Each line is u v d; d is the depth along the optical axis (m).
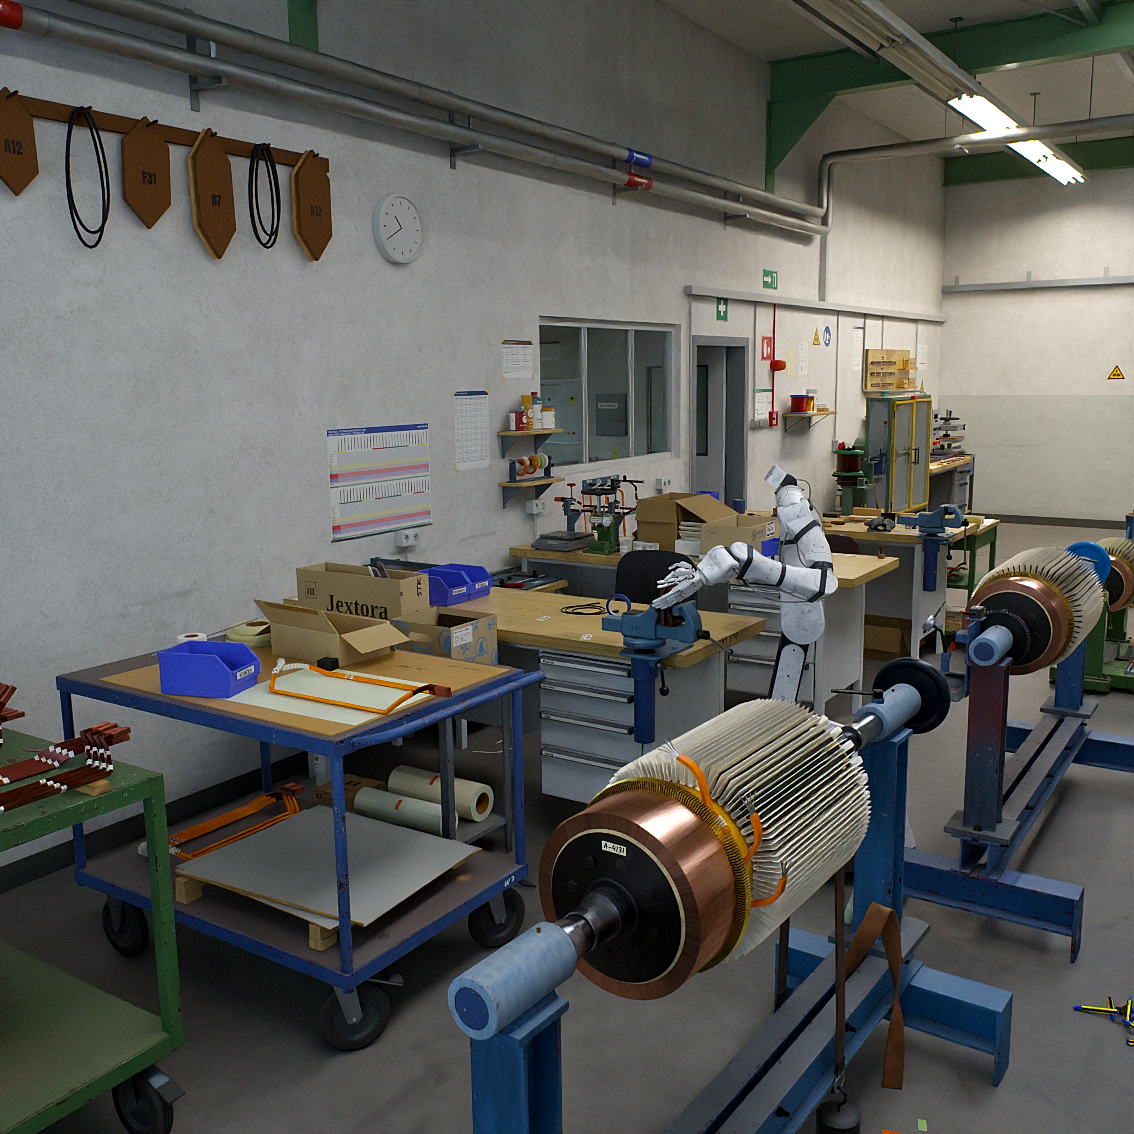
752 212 8.337
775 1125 2.350
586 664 4.076
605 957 1.849
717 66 8.033
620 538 6.584
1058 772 4.440
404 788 4.351
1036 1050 2.996
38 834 2.317
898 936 2.745
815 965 3.159
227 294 4.614
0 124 3.726
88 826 4.275
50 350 3.991
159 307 4.350
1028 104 10.251
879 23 6.316
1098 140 11.891
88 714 4.236
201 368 4.536
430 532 5.810
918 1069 2.922
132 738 4.407
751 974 3.394
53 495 4.045
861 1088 2.848
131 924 3.490
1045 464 12.848
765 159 8.829
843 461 9.460
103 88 4.079
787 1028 2.536
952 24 7.836
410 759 5.344
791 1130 2.370
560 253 6.585
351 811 4.350
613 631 3.882
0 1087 2.454
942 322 13.250
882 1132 2.682
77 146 4.013
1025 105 10.289
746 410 8.904
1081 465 12.638
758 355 9.023
